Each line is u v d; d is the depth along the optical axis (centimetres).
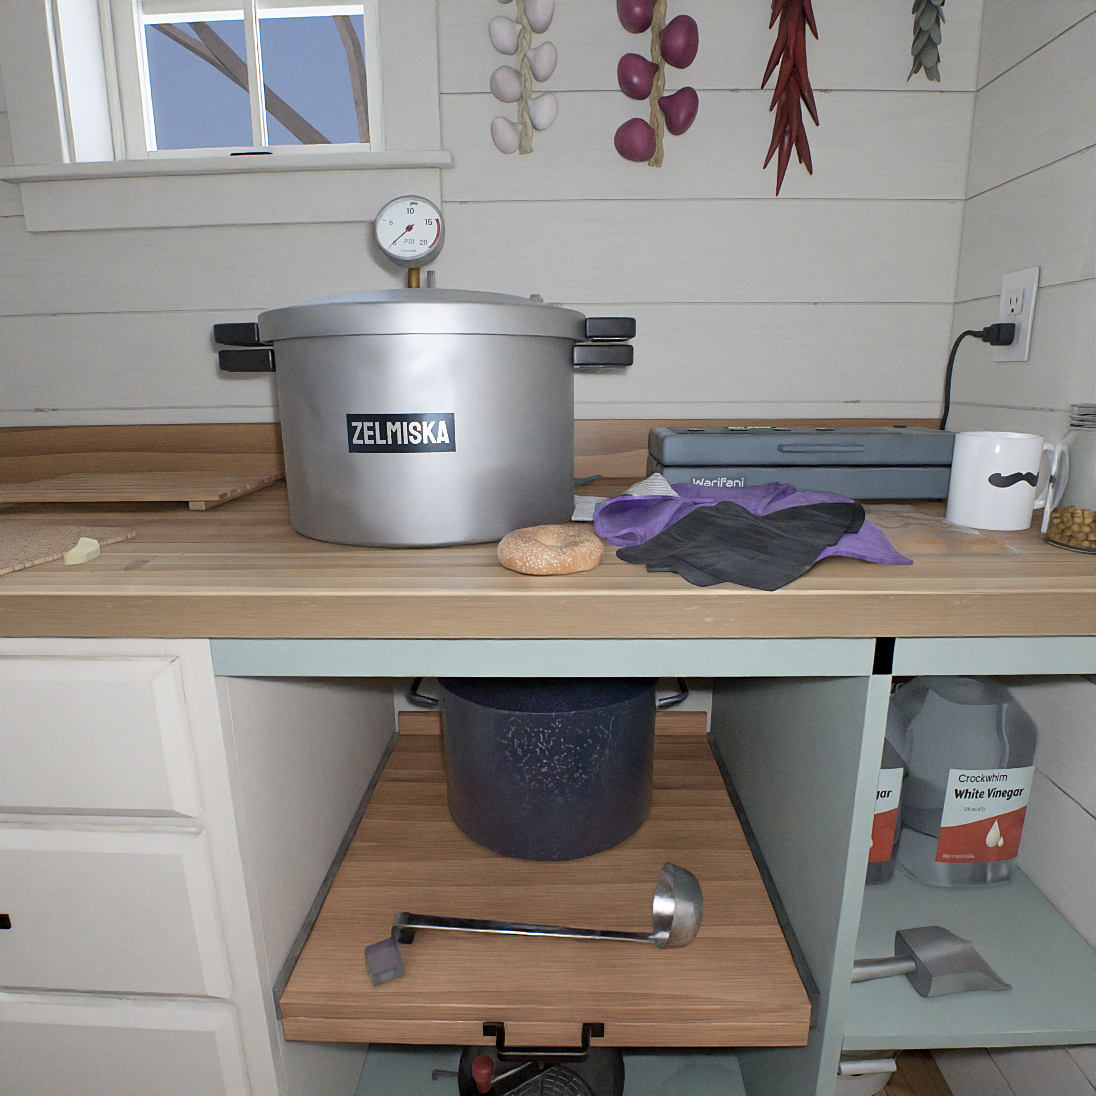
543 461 68.4
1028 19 83.7
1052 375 81.5
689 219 100.5
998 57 90.0
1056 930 76.8
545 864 84.5
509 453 65.2
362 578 55.4
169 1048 64.5
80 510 85.6
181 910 60.5
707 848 87.0
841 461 83.8
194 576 56.3
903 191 98.9
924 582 53.0
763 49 94.9
